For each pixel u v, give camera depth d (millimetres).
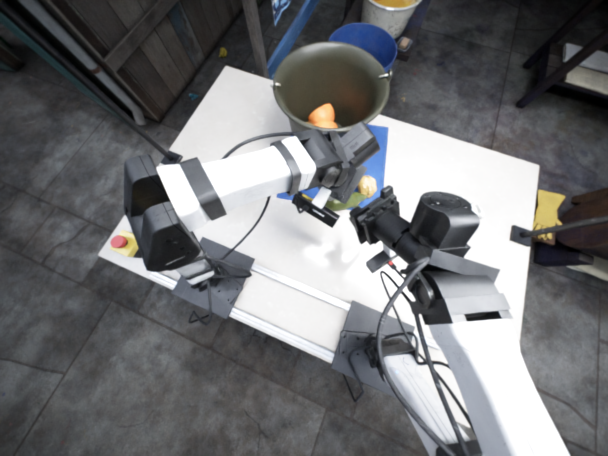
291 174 255
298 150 266
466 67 1910
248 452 1149
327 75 626
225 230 662
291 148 263
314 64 592
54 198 1569
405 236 299
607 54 1617
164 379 1245
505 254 638
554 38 1668
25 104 1814
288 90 588
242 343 1296
